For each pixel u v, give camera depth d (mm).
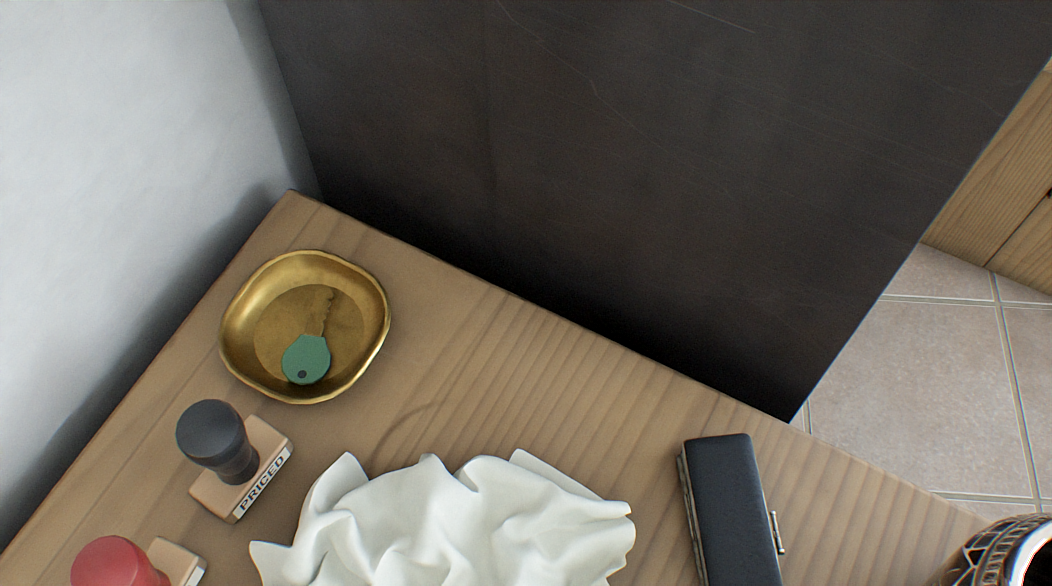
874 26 249
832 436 1311
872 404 1333
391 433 416
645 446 411
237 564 389
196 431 351
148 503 402
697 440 394
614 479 404
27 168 344
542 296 481
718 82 295
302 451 412
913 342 1379
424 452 411
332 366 428
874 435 1311
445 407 421
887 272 328
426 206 465
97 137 371
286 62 419
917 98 261
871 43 254
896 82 260
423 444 413
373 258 459
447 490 365
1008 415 1323
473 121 382
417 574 377
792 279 360
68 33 335
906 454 1298
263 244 464
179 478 407
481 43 338
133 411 422
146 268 436
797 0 255
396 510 377
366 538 372
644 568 386
